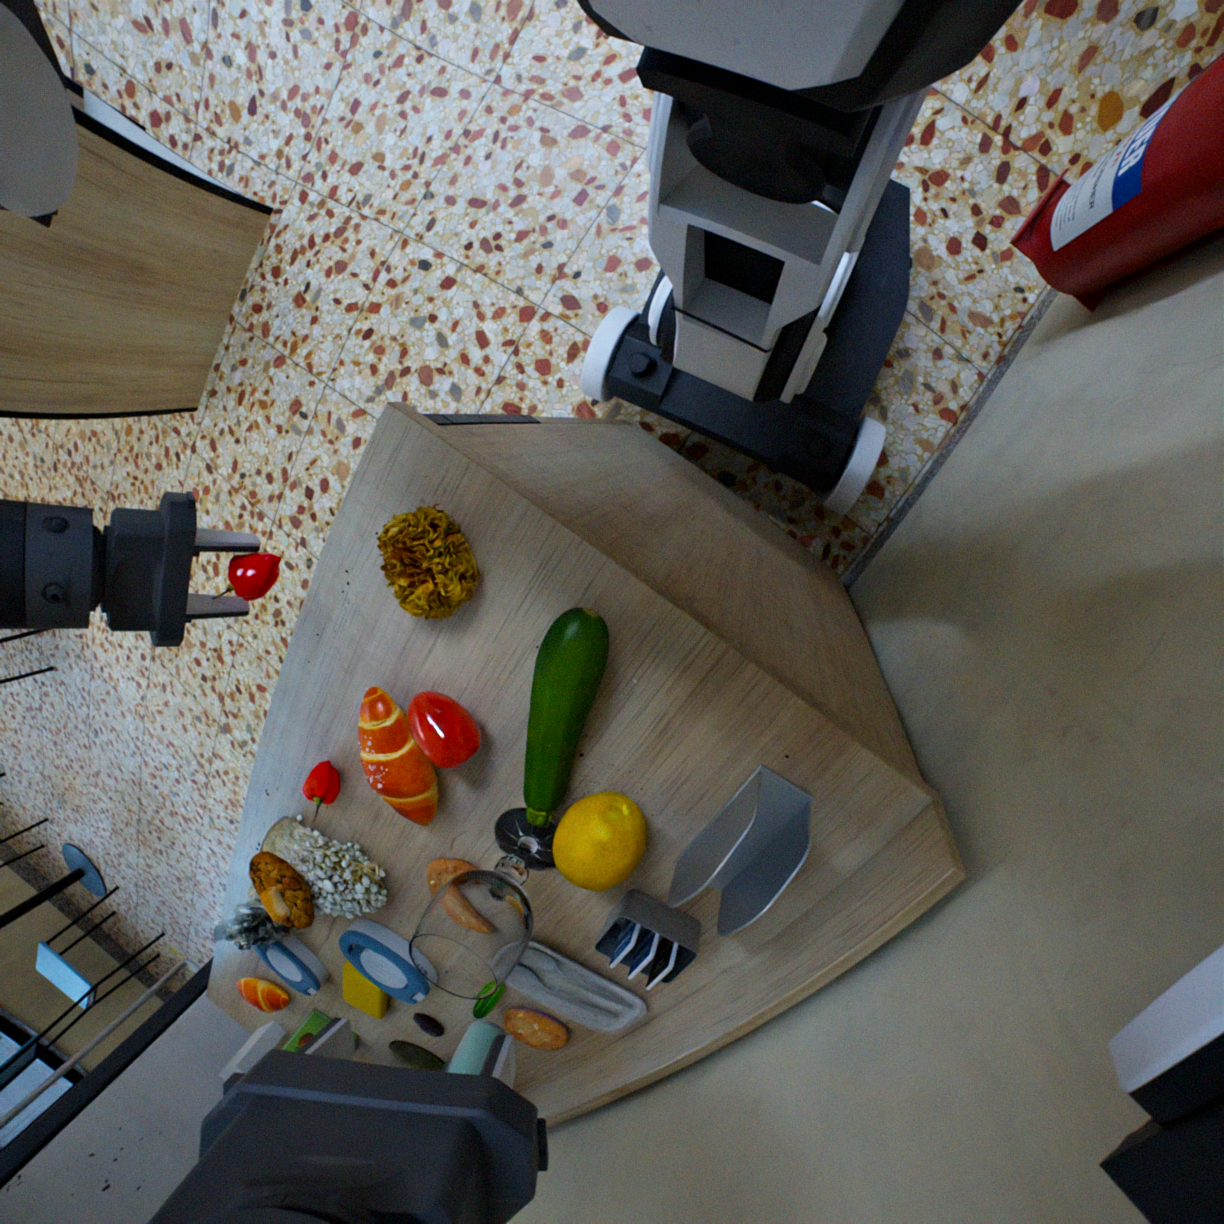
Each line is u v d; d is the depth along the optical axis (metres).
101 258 1.034
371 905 0.608
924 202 0.986
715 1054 0.508
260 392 1.517
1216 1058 0.072
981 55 0.875
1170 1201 0.085
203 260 1.252
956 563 0.774
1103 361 0.611
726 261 0.509
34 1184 0.725
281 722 0.594
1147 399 0.481
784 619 0.616
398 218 1.270
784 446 1.044
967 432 1.039
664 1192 0.390
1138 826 0.266
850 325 0.981
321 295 1.382
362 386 1.434
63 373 1.106
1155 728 0.292
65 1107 0.781
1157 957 0.219
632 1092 0.573
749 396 0.662
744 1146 0.364
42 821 2.875
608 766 0.503
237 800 2.103
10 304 0.956
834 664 0.593
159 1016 0.923
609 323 1.076
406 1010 0.723
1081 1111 0.209
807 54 0.157
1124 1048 0.086
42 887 3.189
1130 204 0.512
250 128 1.271
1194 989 0.076
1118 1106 0.201
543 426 0.702
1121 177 0.514
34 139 0.217
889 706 0.596
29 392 1.067
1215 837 0.227
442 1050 0.742
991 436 0.898
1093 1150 0.200
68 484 1.887
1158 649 0.323
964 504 0.864
